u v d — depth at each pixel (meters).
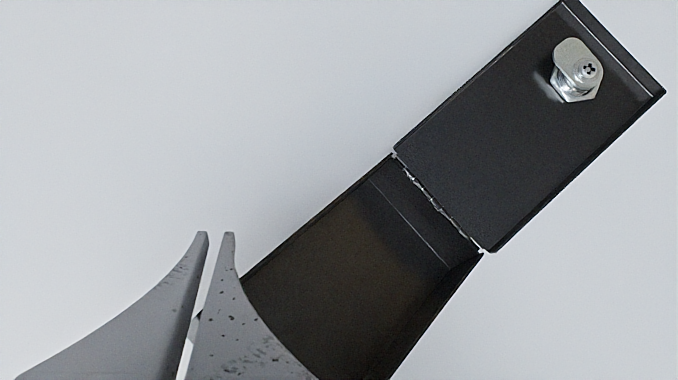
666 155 0.283
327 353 0.230
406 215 0.282
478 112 0.273
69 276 0.289
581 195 0.284
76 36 0.294
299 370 0.152
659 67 0.285
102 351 0.155
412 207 0.276
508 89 0.276
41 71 0.294
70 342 0.287
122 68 0.293
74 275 0.289
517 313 0.282
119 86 0.292
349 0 0.291
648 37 0.286
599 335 0.280
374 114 0.288
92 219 0.290
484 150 0.270
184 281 0.180
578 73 0.268
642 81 0.282
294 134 0.289
